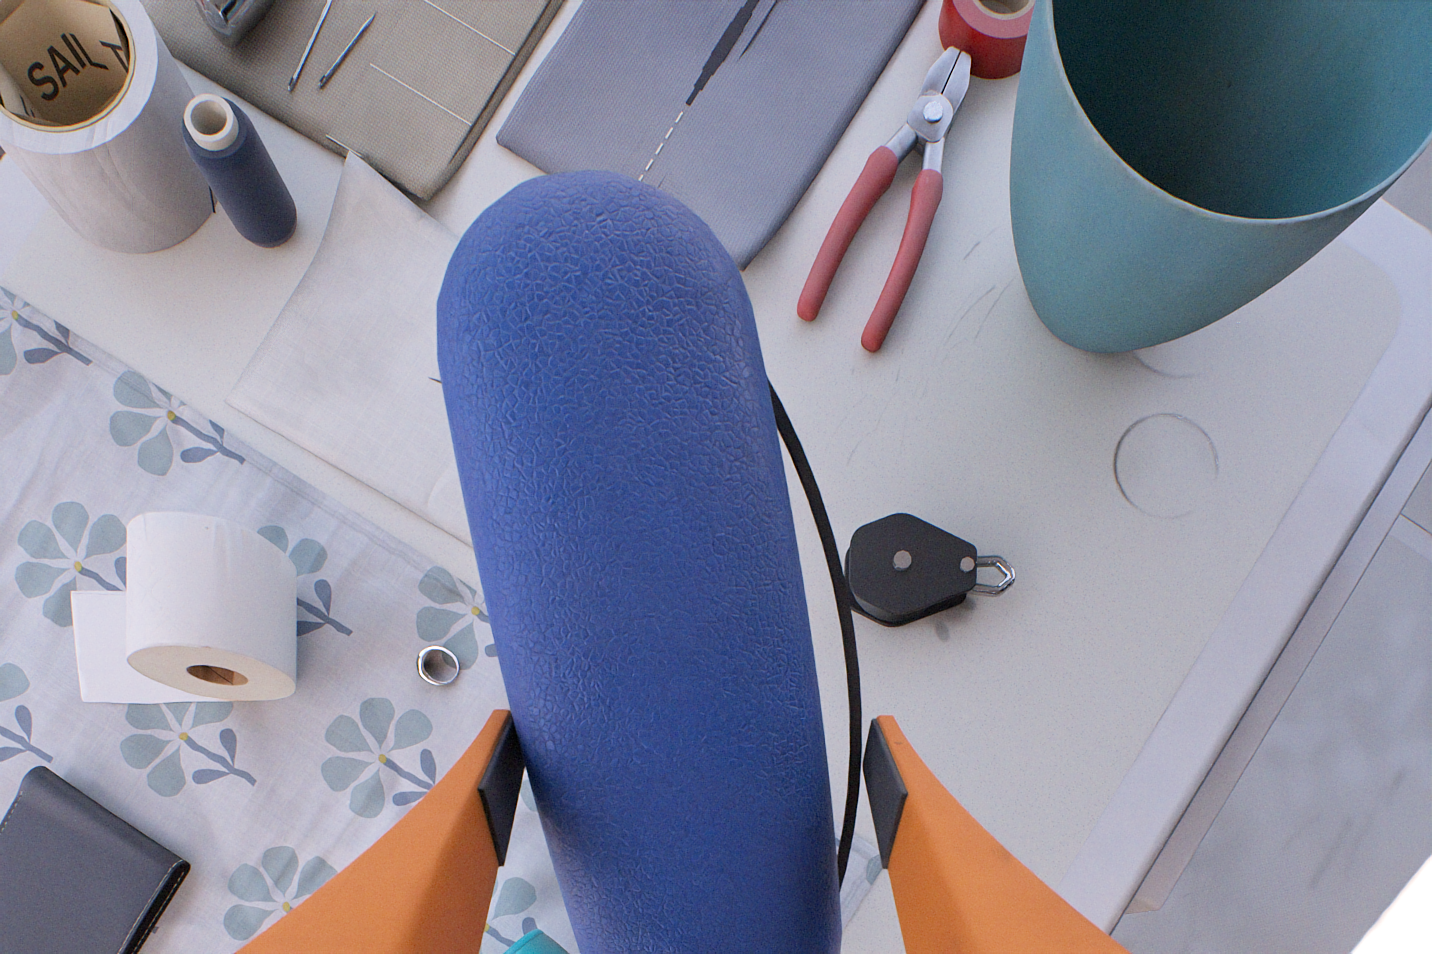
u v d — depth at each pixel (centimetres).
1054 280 35.4
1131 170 29.0
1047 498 41.1
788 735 13.4
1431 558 117.0
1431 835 116.1
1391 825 115.9
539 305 11.2
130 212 37.8
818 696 14.1
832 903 14.9
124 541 39.4
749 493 12.4
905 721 40.7
